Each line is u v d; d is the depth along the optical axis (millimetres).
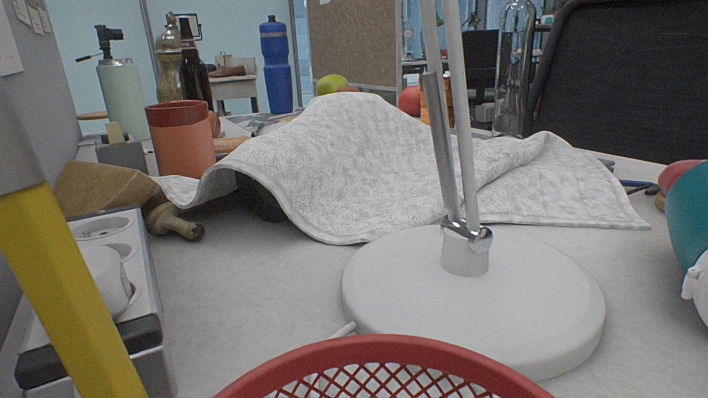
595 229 369
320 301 285
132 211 345
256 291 301
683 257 255
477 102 3458
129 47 3546
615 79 776
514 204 401
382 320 234
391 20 2802
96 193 401
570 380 209
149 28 3604
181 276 326
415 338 99
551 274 267
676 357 220
